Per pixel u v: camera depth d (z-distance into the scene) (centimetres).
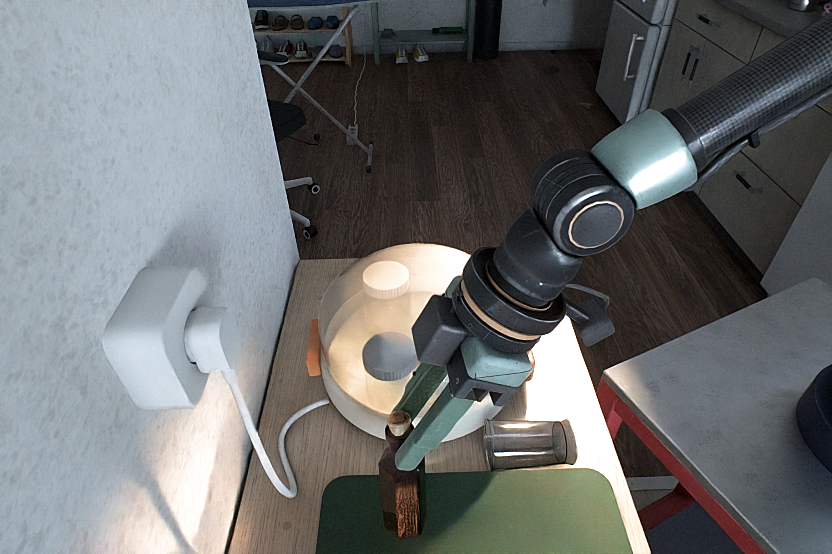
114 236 33.9
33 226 26.6
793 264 176.8
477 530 51.6
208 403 48.6
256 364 63.7
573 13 424.7
